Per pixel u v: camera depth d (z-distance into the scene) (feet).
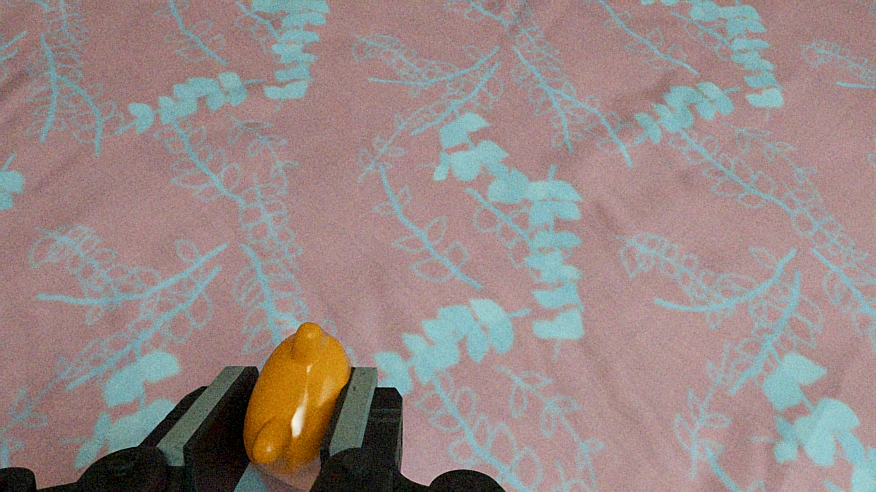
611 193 0.857
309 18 1.031
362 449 0.316
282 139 0.891
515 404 0.696
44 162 0.857
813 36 1.042
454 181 0.860
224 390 0.391
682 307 0.767
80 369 0.703
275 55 0.982
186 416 0.356
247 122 0.907
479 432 0.678
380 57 0.987
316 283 0.770
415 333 0.737
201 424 0.347
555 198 0.848
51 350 0.714
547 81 0.969
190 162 0.864
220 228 0.808
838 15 1.073
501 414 0.690
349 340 0.725
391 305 0.755
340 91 0.945
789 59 1.010
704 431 0.686
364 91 0.947
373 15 1.040
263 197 0.836
